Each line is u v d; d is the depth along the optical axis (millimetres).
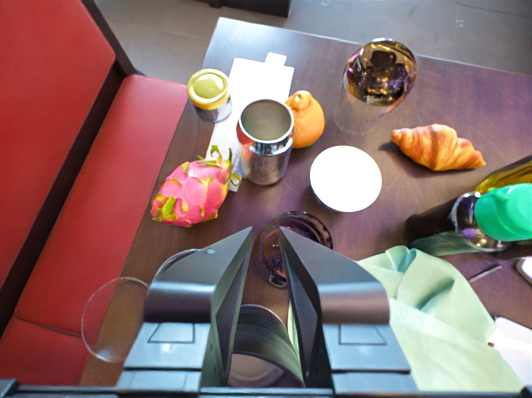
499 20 1409
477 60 1336
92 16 590
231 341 101
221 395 58
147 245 334
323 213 346
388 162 367
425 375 274
